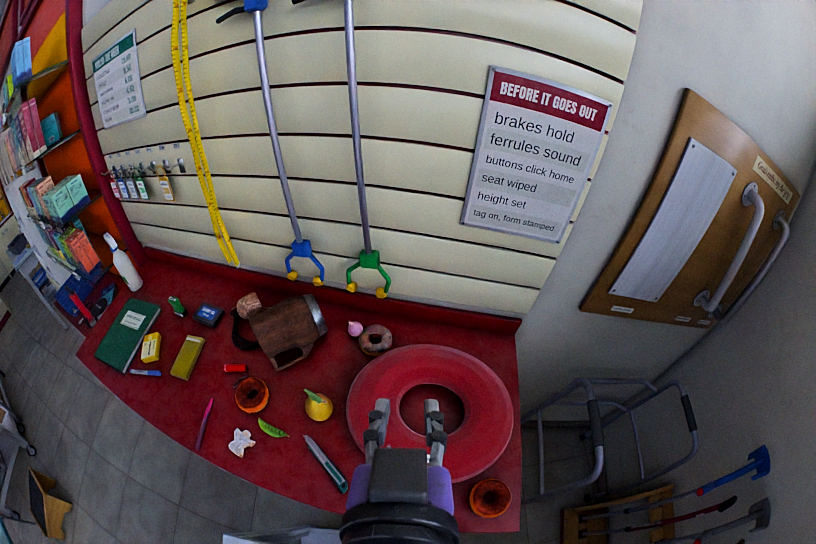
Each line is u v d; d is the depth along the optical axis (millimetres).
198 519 748
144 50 320
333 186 553
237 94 425
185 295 766
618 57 293
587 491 1044
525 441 1298
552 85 356
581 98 357
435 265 656
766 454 230
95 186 623
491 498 461
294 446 510
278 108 446
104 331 579
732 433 424
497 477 497
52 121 323
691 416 592
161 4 250
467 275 662
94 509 443
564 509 961
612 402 1032
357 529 102
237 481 972
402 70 386
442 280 684
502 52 341
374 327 736
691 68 257
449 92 410
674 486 565
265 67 361
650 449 818
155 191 613
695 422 569
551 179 467
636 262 546
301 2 306
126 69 339
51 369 881
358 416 528
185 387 547
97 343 538
